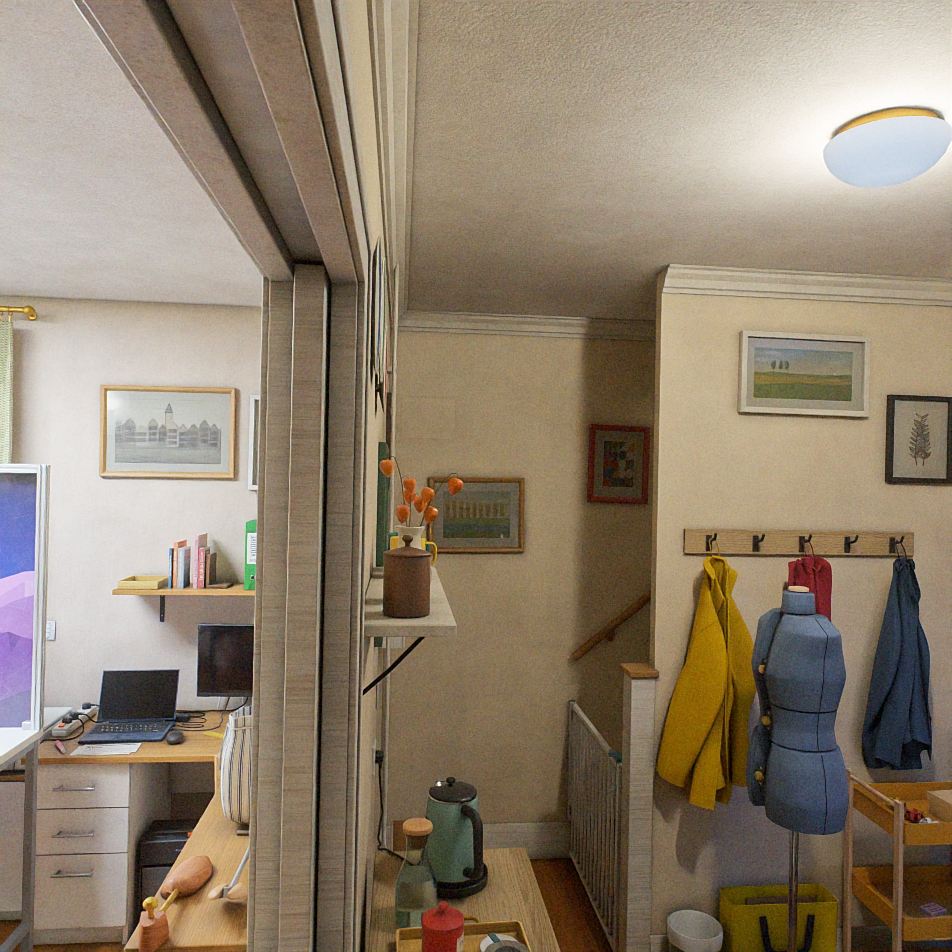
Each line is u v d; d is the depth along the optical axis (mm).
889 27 1308
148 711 3310
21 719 2768
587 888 3334
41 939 2949
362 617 1125
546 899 3343
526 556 3718
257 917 1048
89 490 3510
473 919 1657
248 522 3358
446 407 3681
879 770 2902
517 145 1800
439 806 1824
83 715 3298
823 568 2780
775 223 2299
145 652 3532
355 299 1066
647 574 3779
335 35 566
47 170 2011
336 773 1060
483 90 1549
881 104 1571
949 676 2934
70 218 2391
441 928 1504
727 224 2317
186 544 3502
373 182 1495
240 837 1477
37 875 2913
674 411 2827
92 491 3512
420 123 1699
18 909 3076
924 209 2157
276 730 1052
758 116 1633
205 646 3406
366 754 1790
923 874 2760
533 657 3719
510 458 3712
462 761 3680
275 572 1053
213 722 3352
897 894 2429
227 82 557
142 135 1790
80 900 2928
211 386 3569
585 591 3747
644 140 1760
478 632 3692
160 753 2969
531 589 3719
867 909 2895
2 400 3359
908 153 1591
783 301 2873
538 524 3725
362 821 1645
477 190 2087
